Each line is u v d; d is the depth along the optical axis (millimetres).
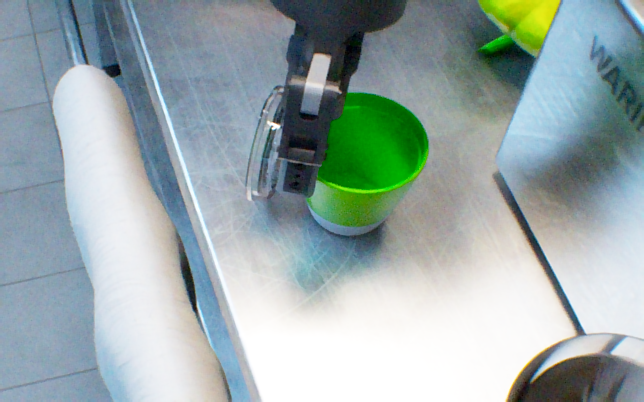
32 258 1621
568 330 617
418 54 743
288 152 517
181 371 646
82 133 755
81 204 747
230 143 683
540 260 645
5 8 1944
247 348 596
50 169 1725
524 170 625
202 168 669
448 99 719
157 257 702
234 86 712
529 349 607
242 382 1282
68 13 835
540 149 595
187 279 832
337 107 529
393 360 598
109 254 699
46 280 1599
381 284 627
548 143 582
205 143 681
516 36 686
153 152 1483
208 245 636
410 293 625
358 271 632
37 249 1631
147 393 644
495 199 671
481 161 688
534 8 671
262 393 580
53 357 1523
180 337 667
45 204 1683
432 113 710
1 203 1678
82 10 1951
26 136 1763
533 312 623
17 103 1805
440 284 630
